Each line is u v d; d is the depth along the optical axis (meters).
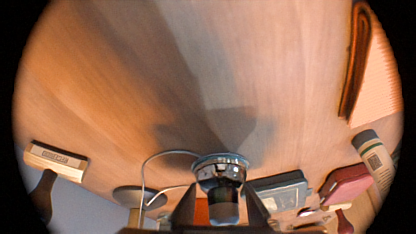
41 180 0.125
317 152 0.164
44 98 0.104
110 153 0.153
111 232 0.239
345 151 0.166
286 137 0.143
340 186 0.182
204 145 0.147
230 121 0.126
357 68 0.088
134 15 0.073
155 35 0.081
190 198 0.128
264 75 0.099
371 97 0.093
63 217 0.179
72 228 0.184
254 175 0.193
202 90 0.105
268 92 0.108
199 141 0.143
